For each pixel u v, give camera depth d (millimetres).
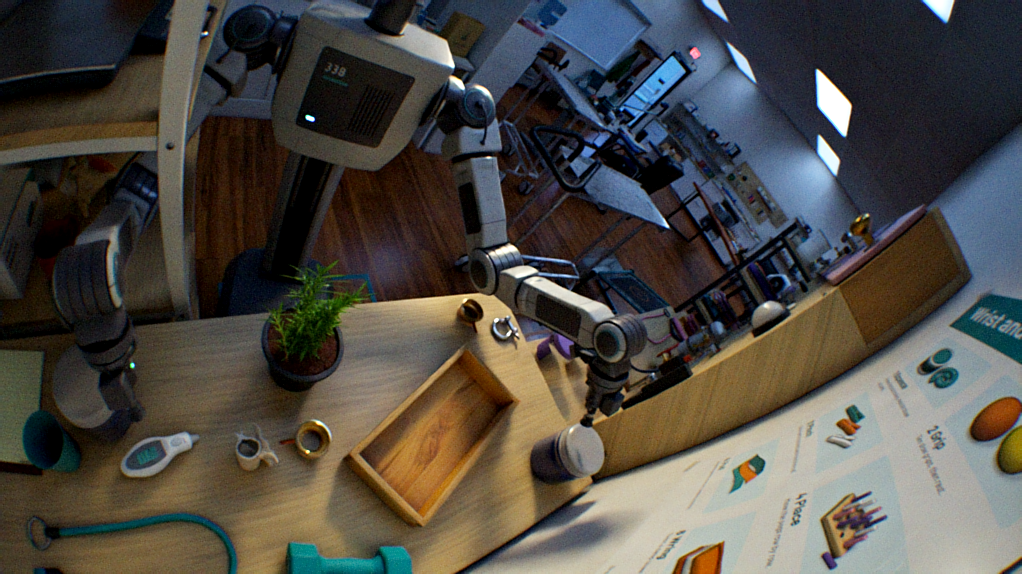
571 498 773
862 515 151
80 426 228
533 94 5135
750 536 240
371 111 595
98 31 176
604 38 4836
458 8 2226
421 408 627
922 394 200
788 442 374
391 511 507
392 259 1916
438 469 582
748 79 5815
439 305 790
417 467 563
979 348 148
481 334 816
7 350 201
